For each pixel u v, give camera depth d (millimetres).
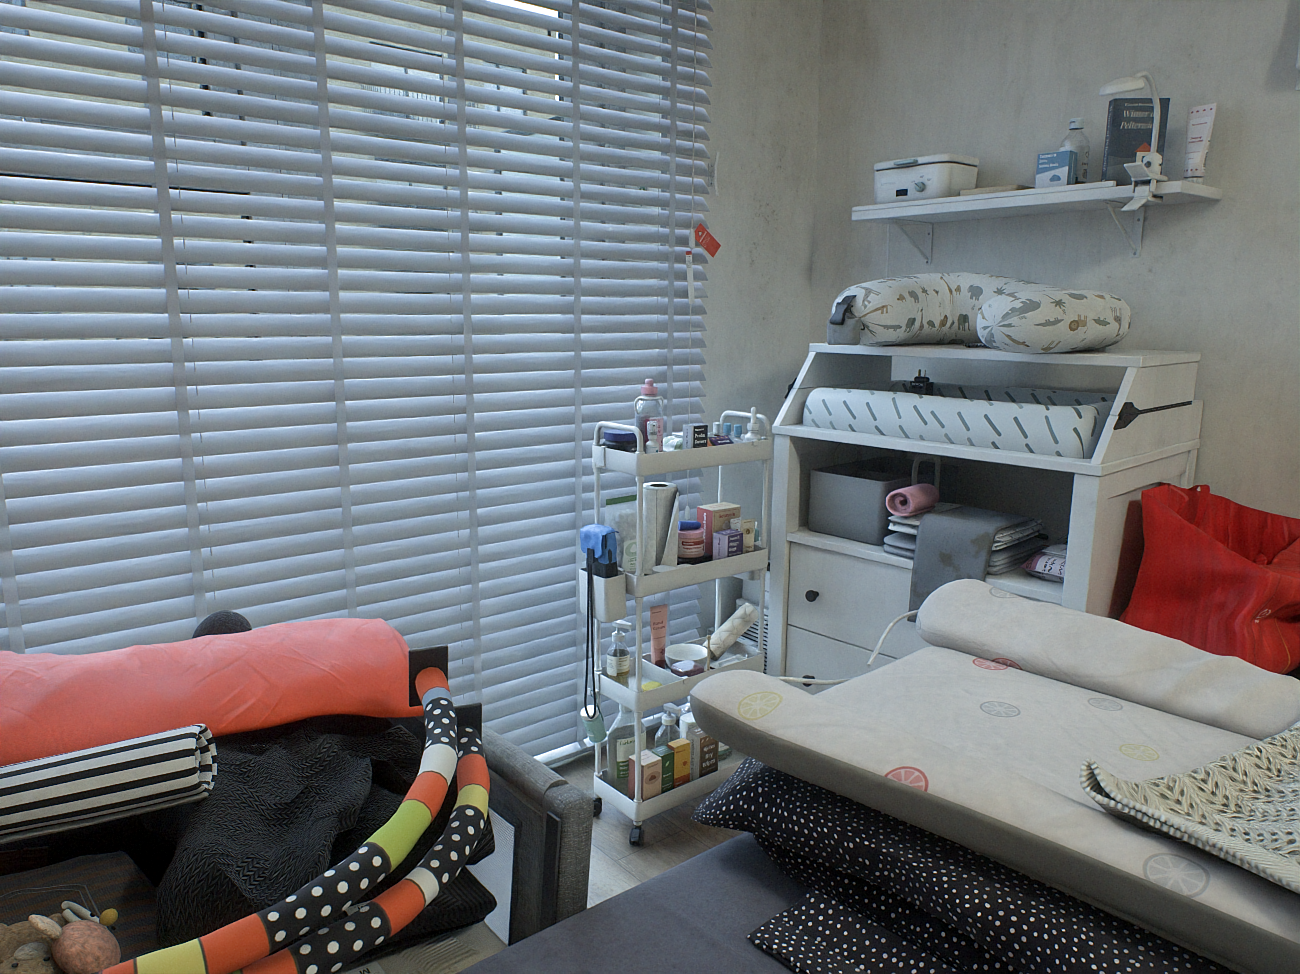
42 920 760
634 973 841
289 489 1796
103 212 1549
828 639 2102
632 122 2175
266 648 1127
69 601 1598
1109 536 1708
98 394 1583
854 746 867
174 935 799
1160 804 811
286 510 1799
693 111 2247
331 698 1111
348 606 1906
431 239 1911
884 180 2278
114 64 1510
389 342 1892
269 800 953
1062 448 1675
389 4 1787
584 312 2166
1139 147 1873
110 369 1588
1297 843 724
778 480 2133
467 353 1987
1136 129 1867
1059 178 1957
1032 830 753
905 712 1050
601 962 855
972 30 2247
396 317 1900
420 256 1908
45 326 1511
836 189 2621
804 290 2719
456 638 2087
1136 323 2030
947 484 2174
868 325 1919
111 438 1587
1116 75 2002
